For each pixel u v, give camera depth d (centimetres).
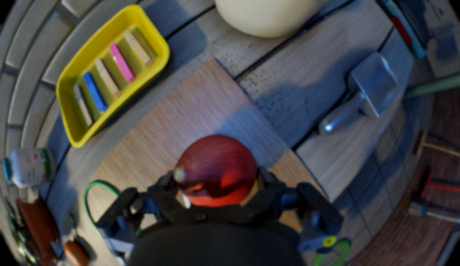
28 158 12.3
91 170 21.5
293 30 21.6
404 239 62.0
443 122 78.4
